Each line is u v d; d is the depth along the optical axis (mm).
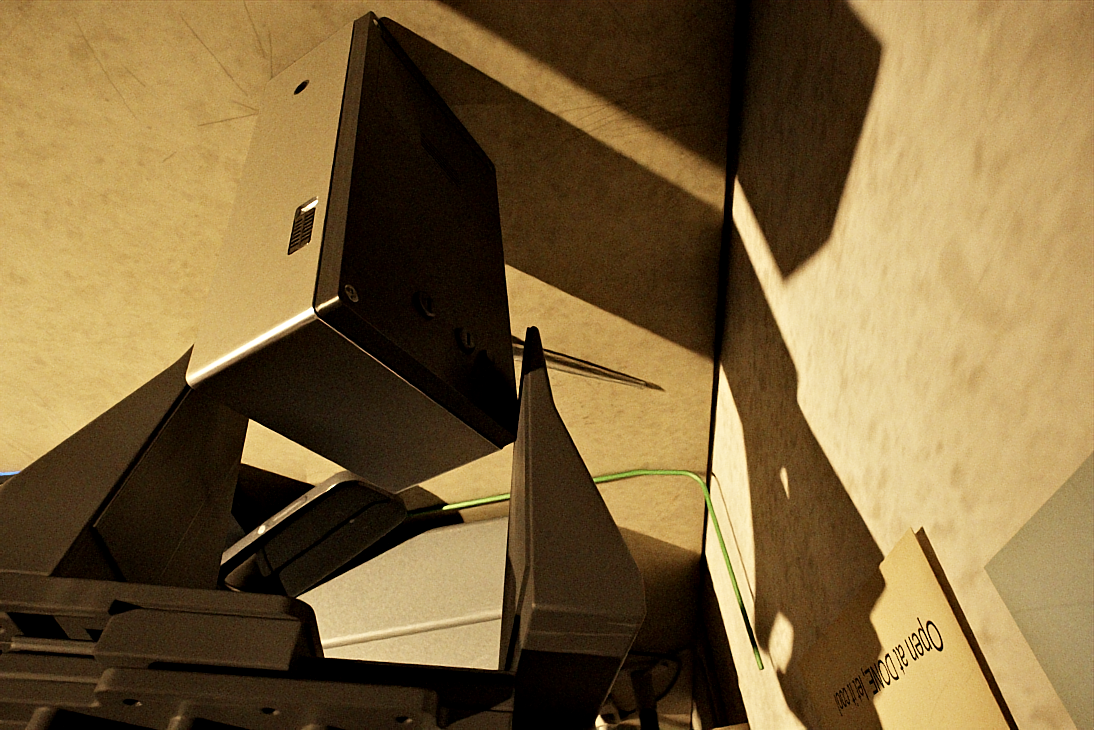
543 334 317
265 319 132
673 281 299
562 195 255
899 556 161
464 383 155
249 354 131
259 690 100
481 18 200
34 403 311
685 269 294
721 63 220
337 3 192
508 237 268
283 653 105
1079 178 90
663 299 308
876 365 164
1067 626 104
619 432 395
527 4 198
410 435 160
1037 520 105
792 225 206
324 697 100
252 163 177
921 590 153
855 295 169
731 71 223
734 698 554
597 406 370
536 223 264
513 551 151
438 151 196
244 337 132
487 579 419
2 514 113
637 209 264
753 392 295
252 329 132
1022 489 115
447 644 399
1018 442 113
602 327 318
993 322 114
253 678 101
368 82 172
